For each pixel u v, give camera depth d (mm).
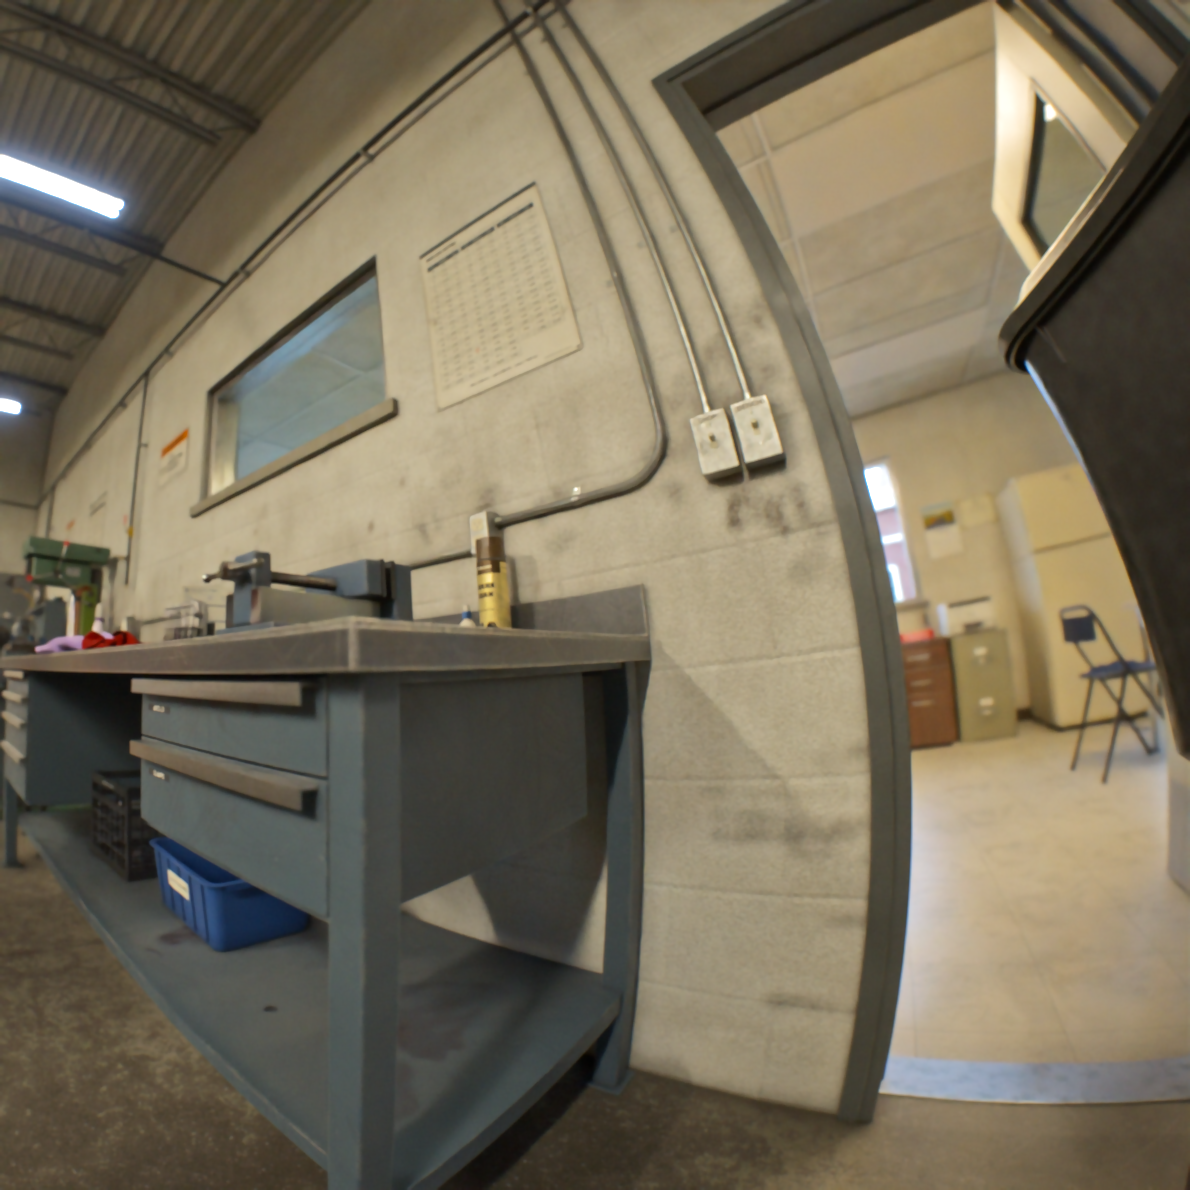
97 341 5150
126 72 2530
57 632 3538
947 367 2489
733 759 741
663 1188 395
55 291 4366
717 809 740
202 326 2915
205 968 908
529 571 1148
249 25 2307
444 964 908
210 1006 769
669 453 932
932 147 1158
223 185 3166
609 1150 501
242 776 556
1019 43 405
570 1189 443
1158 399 153
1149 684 861
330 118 2217
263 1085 561
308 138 2352
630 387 1011
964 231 1458
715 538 840
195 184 3417
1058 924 466
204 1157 566
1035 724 1843
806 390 720
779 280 766
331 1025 415
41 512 6029
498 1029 665
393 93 1848
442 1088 539
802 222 1740
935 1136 252
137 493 3270
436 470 1414
